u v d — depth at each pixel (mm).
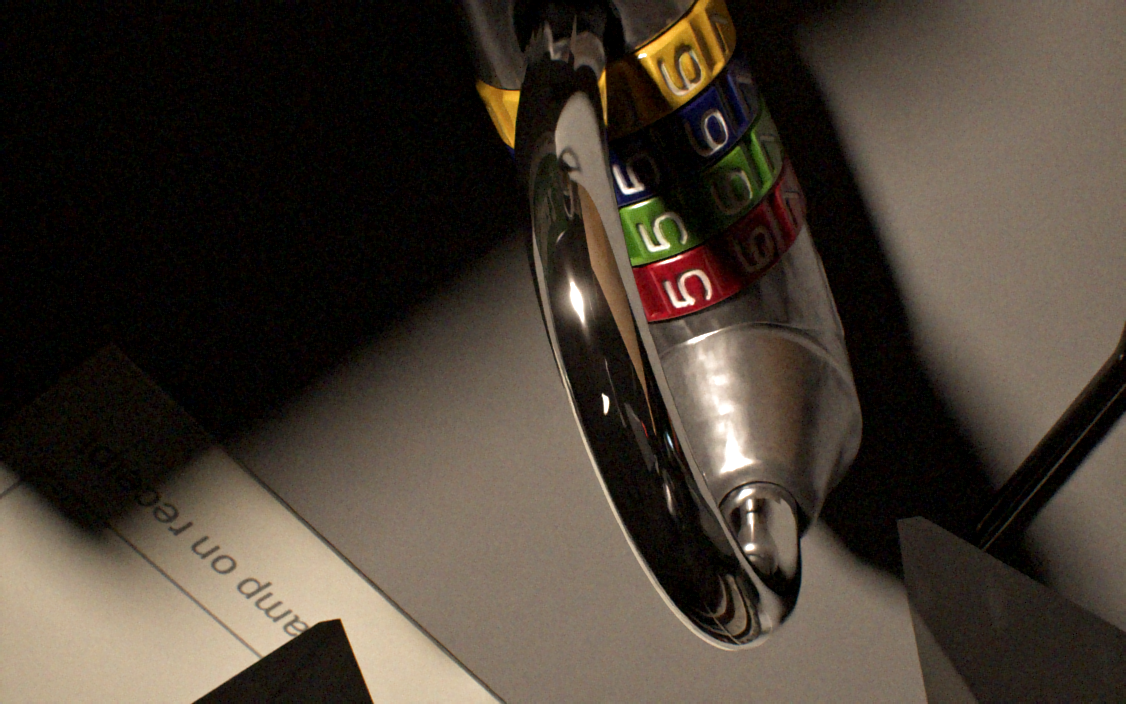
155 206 208
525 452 226
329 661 114
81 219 209
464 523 233
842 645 243
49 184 206
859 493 228
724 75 175
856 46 194
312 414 224
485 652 246
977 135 199
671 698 250
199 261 212
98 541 235
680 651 245
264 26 194
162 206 208
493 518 232
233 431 226
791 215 185
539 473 228
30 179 206
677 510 141
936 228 206
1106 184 202
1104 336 214
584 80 152
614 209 143
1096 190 202
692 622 149
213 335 218
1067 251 207
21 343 219
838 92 197
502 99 174
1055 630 86
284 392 222
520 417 223
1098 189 202
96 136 203
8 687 252
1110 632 84
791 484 179
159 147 203
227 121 201
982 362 216
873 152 201
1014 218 205
